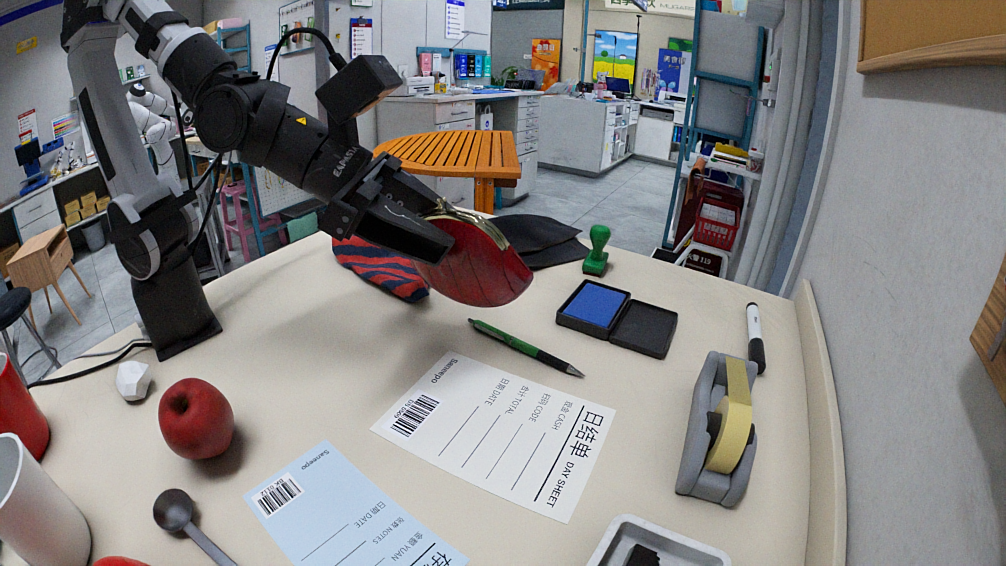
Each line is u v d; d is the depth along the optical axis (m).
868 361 0.233
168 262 0.328
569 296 0.461
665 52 8.018
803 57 0.953
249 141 0.259
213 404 0.237
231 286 0.479
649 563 0.192
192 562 0.169
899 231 0.220
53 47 1.495
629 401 0.338
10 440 0.109
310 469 0.258
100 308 1.645
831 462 0.216
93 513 0.164
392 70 0.294
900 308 0.200
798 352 0.391
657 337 0.416
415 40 2.301
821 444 0.248
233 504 0.219
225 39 2.696
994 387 0.075
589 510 0.244
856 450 0.202
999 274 0.080
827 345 0.341
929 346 0.148
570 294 0.495
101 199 2.294
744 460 0.231
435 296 0.481
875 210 0.277
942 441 0.105
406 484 0.259
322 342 0.393
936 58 0.128
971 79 0.099
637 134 4.920
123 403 0.272
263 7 2.267
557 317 0.435
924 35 0.142
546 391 0.347
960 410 0.098
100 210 2.278
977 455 0.072
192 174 3.137
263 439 0.277
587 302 0.454
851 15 0.332
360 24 1.890
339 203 0.253
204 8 2.749
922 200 0.183
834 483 0.197
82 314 1.565
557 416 0.321
